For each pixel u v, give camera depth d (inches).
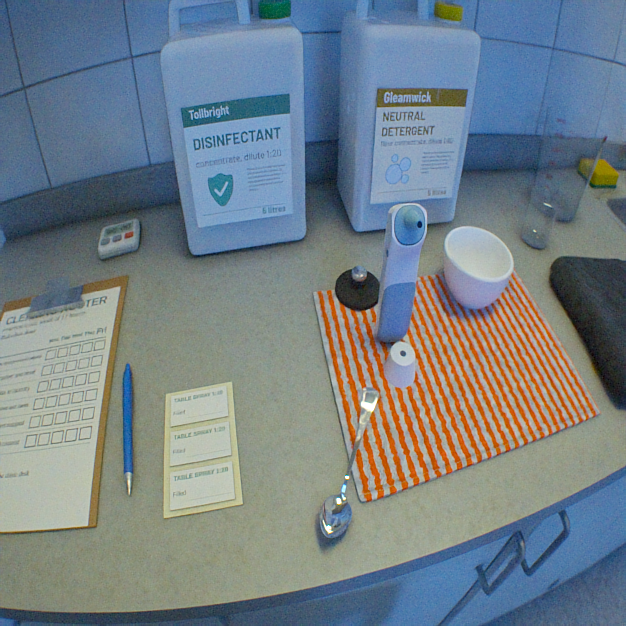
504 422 16.13
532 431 15.76
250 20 18.85
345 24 20.80
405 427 16.19
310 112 26.53
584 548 28.82
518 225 25.76
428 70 19.50
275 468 15.30
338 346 18.96
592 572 42.05
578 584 41.44
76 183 25.11
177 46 16.94
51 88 21.62
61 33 20.02
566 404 16.50
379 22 18.72
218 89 18.24
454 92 20.20
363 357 18.53
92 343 19.07
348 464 15.40
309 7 22.66
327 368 18.37
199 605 12.01
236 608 12.62
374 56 18.71
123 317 20.42
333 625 20.49
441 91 20.07
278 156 20.60
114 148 24.95
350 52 20.41
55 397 16.92
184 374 18.13
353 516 14.07
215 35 17.29
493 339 19.10
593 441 15.36
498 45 25.66
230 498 14.39
